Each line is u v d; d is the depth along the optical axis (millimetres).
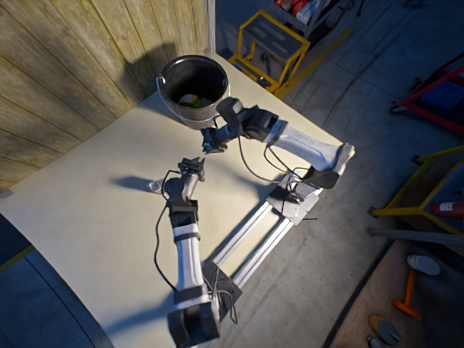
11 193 895
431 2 2464
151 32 852
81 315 1444
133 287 797
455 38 2315
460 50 2268
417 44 2303
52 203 891
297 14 1656
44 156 902
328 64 2226
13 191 904
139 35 823
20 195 899
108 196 907
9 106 698
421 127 1996
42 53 659
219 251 846
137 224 871
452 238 1168
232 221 887
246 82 1136
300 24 1658
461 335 1308
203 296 375
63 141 909
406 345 1275
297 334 1441
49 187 913
